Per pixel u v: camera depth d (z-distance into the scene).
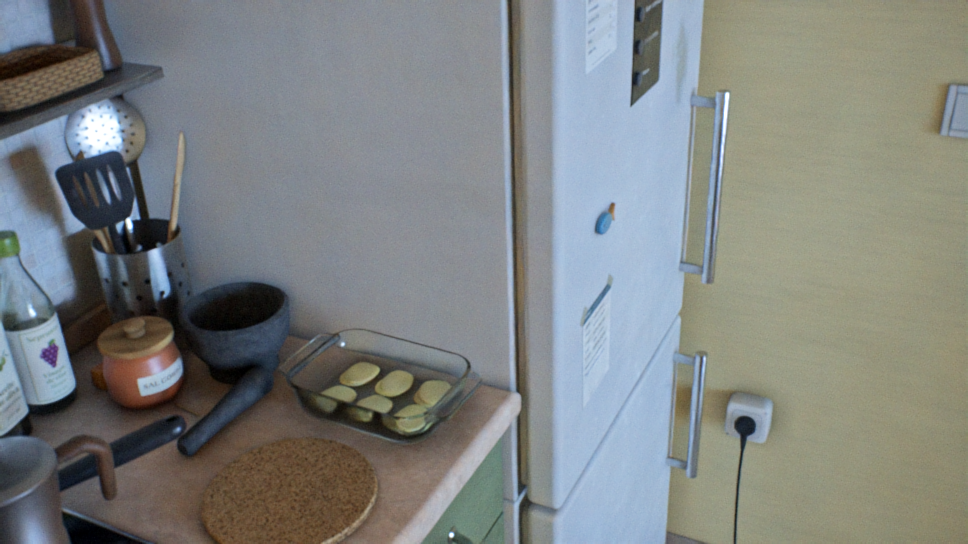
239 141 1.263
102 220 1.190
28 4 1.184
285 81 1.185
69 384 1.215
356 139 1.175
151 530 1.016
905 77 1.514
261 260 1.342
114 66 1.216
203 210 1.350
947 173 1.548
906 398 1.749
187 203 1.358
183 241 1.397
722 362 1.888
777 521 1.996
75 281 1.329
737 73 1.628
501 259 1.157
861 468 1.853
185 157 1.320
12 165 1.205
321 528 0.996
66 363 1.207
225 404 1.165
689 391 1.952
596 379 1.339
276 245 1.316
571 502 1.343
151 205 1.394
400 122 1.135
